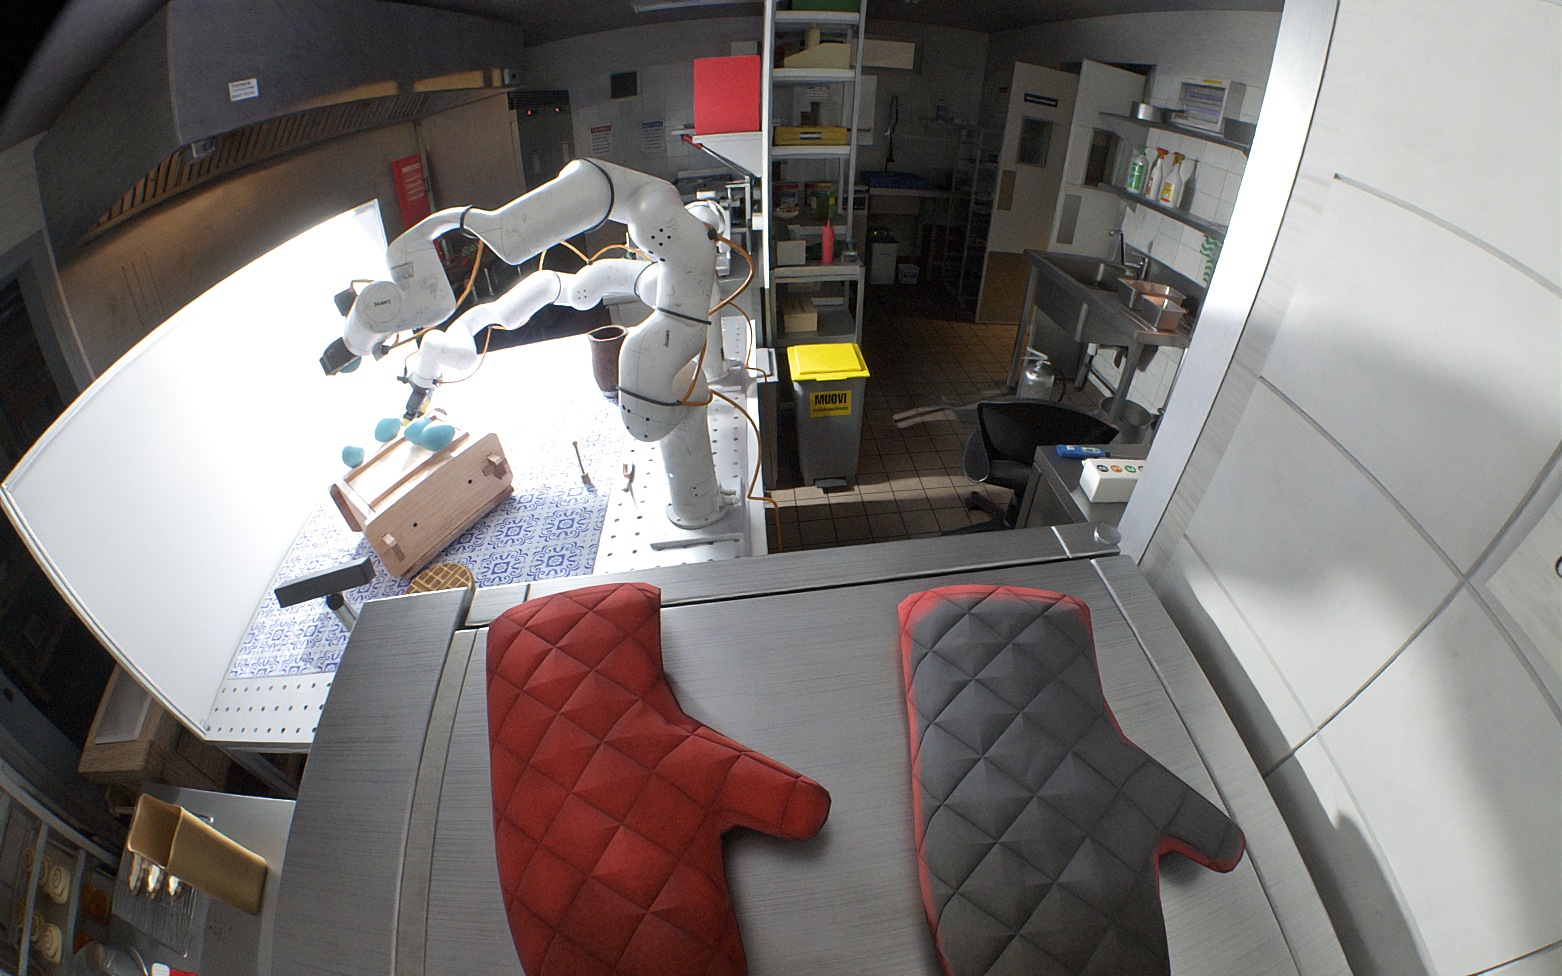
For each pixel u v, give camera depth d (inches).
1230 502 14.85
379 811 8.92
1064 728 11.06
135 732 16.29
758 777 10.04
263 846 17.41
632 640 11.82
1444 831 7.94
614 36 115.59
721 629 14.01
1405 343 8.38
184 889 11.82
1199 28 66.55
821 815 10.00
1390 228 7.81
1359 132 7.50
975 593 13.41
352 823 8.47
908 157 175.67
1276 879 10.12
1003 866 9.16
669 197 23.85
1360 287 9.11
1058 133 123.94
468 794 9.86
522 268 125.20
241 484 27.51
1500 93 3.89
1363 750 10.53
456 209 18.95
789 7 66.98
